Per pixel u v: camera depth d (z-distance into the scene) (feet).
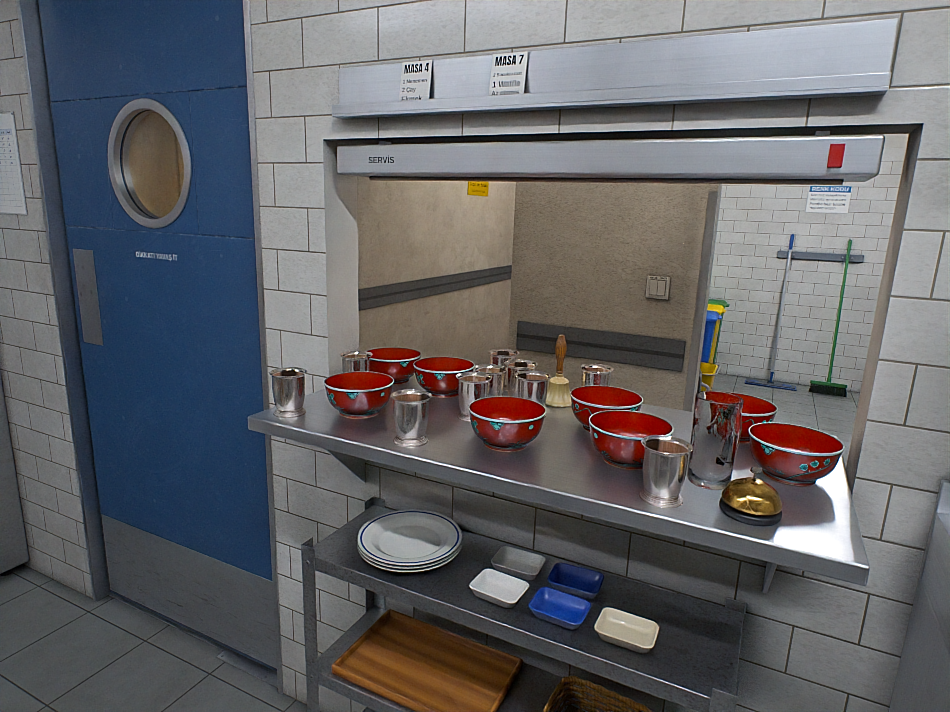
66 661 6.123
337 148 4.289
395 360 4.717
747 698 3.742
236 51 4.735
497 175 3.845
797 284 17.060
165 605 6.660
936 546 2.978
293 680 5.708
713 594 3.712
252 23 4.451
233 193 5.037
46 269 6.232
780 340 17.531
